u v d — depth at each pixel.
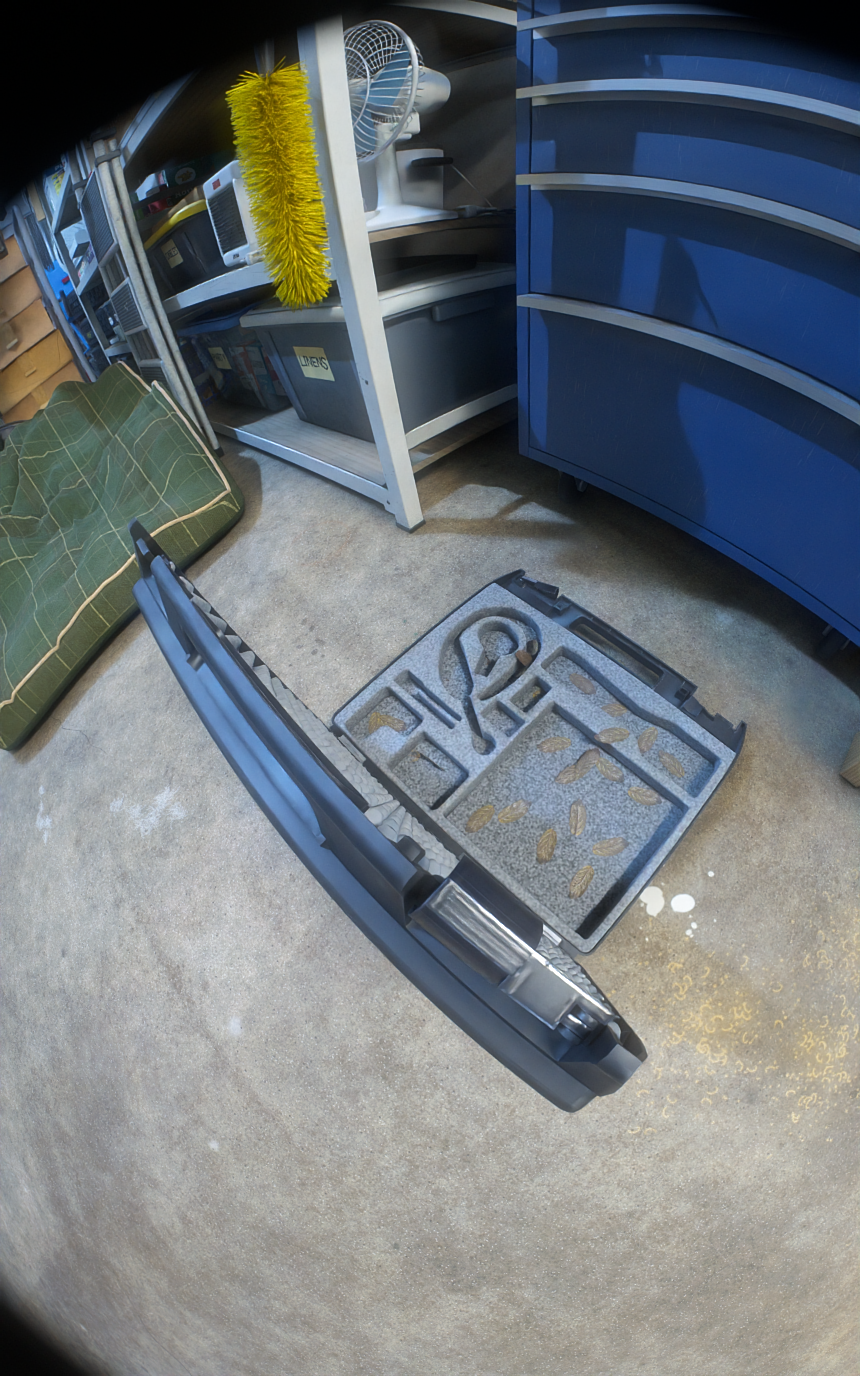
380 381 0.471
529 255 0.338
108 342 0.959
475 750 0.539
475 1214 0.353
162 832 0.521
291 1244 0.305
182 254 0.394
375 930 0.158
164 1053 0.398
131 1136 0.331
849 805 0.559
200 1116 0.369
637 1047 0.140
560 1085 0.137
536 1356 0.244
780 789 0.567
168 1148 0.337
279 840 0.527
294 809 0.172
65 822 0.514
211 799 0.544
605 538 0.744
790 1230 0.323
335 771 0.178
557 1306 0.290
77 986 0.412
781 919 0.500
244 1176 0.342
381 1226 0.336
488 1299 0.294
